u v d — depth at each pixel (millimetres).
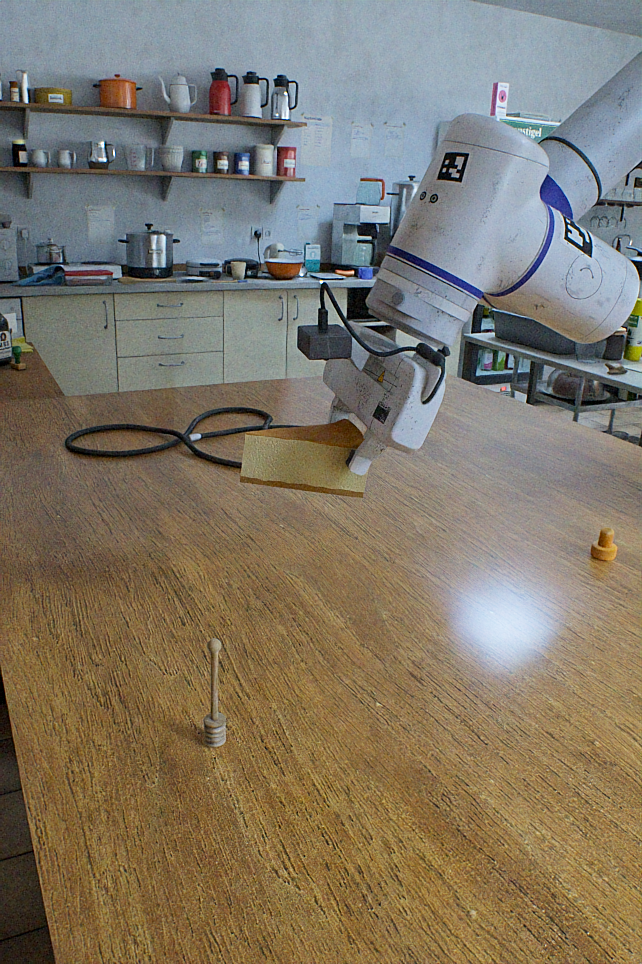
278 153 4397
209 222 4497
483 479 1358
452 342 700
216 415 1678
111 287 3776
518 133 623
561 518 1202
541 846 581
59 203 4091
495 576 1008
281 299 4219
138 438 1504
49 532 1083
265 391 1895
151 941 492
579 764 670
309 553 1053
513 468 1420
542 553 1079
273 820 598
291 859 562
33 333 3718
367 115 4705
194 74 4170
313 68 4453
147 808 604
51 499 1197
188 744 678
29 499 1193
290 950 491
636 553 1090
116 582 954
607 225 5888
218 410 1687
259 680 774
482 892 539
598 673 804
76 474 1304
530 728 716
